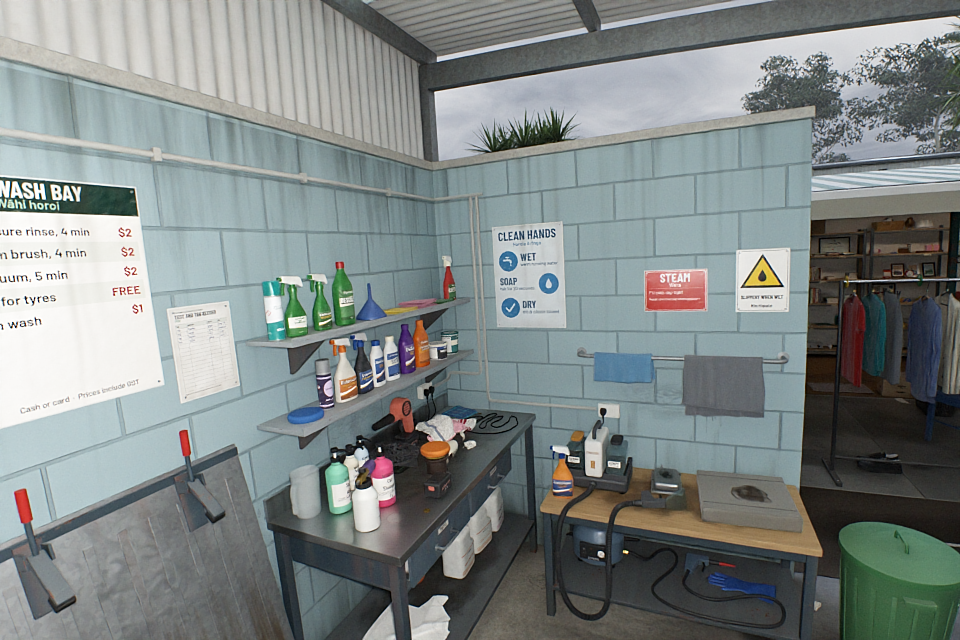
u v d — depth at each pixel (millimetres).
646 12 2443
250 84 1769
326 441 2050
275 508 1767
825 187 3487
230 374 1611
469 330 2932
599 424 2455
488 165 2719
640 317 2493
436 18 2482
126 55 1358
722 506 2031
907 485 3296
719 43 2229
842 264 7001
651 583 2287
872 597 1791
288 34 1929
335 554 1684
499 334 2850
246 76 1745
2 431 1049
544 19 2523
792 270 2170
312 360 1975
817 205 3275
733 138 2189
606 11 2446
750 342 2290
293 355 1838
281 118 1801
